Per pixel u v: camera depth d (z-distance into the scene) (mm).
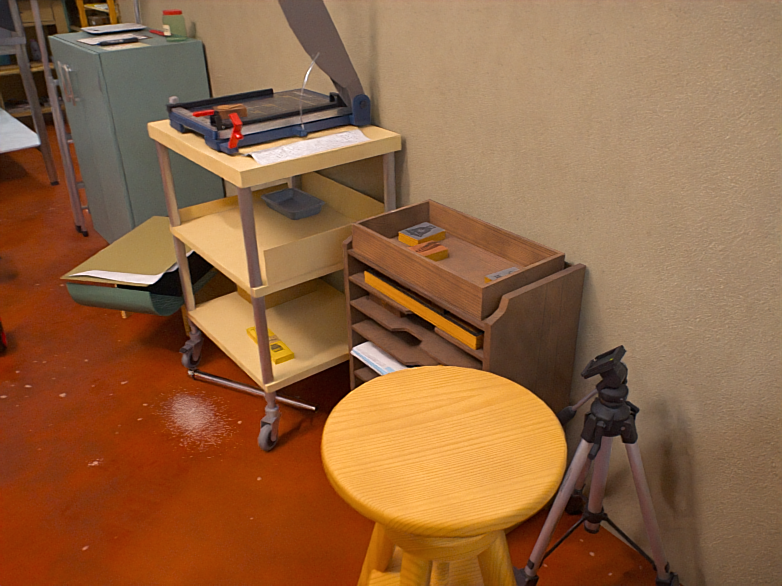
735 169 1132
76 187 3143
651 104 1217
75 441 1971
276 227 2052
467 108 1586
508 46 1434
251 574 1553
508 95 1475
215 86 2641
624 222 1337
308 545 1622
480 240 1630
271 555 1599
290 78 2177
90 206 3118
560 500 1354
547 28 1343
